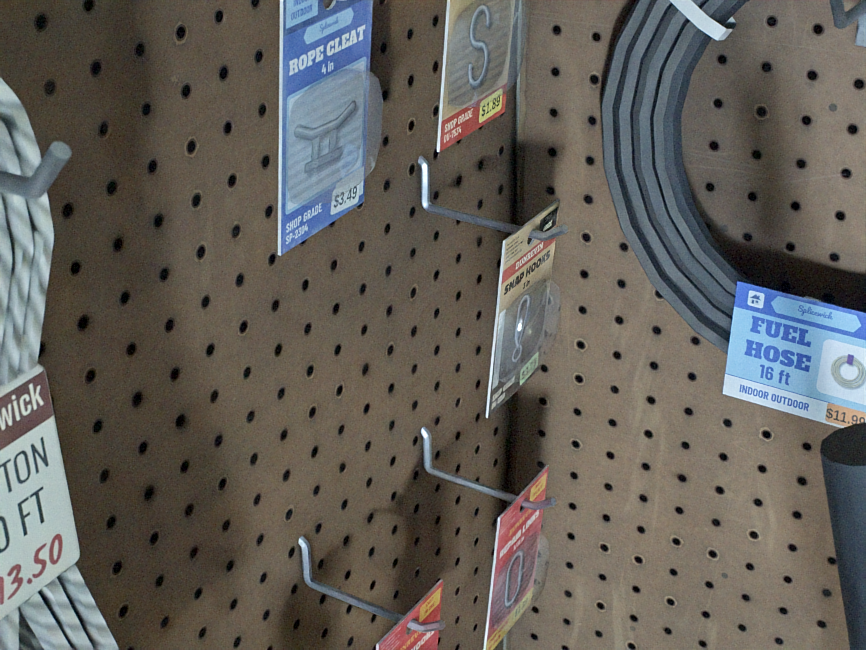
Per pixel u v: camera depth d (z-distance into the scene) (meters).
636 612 1.019
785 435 0.893
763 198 0.833
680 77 0.790
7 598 0.489
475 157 0.870
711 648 0.997
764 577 0.948
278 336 0.737
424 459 0.909
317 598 0.841
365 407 0.832
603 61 0.849
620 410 0.951
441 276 0.871
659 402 0.932
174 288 0.654
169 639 0.722
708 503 0.946
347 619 0.879
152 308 0.645
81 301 0.603
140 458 0.665
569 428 0.980
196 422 0.695
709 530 0.955
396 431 0.872
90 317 0.611
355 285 0.788
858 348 0.786
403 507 0.906
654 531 0.979
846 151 0.795
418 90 0.793
